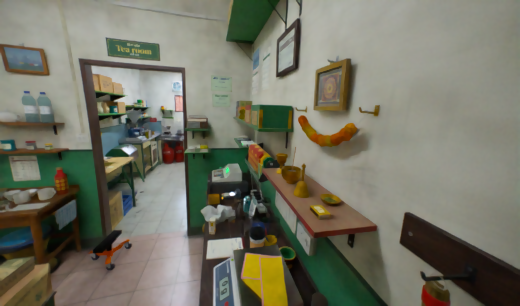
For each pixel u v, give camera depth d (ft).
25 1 5.682
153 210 9.880
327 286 2.436
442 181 1.219
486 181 1.043
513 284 0.944
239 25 5.362
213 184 5.715
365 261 1.824
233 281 2.591
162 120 18.462
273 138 4.578
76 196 6.884
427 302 1.061
